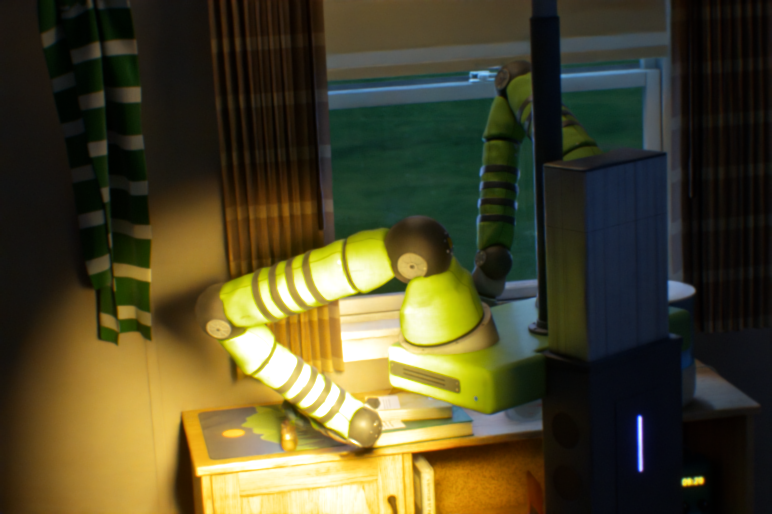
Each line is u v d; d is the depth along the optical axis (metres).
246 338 3.025
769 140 3.778
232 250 3.601
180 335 3.715
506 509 3.918
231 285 2.988
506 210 3.385
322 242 3.630
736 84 3.733
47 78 3.540
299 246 3.623
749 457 3.609
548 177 2.788
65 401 3.698
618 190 2.781
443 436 3.460
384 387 3.832
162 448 3.760
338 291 2.904
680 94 3.754
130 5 3.540
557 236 2.797
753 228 3.835
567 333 2.822
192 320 3.713
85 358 3.685
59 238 3.617
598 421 2.807
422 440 3.449
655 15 3.787
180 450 3.772
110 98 3.497
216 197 3.663
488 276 3.379
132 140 3.504
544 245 2.940
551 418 2.869
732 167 3.772
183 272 3.685
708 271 3.823
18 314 3.636
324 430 3.228
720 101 3.733
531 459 3.921
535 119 2.897
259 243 3.617
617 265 2.806
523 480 3.929
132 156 3.514
